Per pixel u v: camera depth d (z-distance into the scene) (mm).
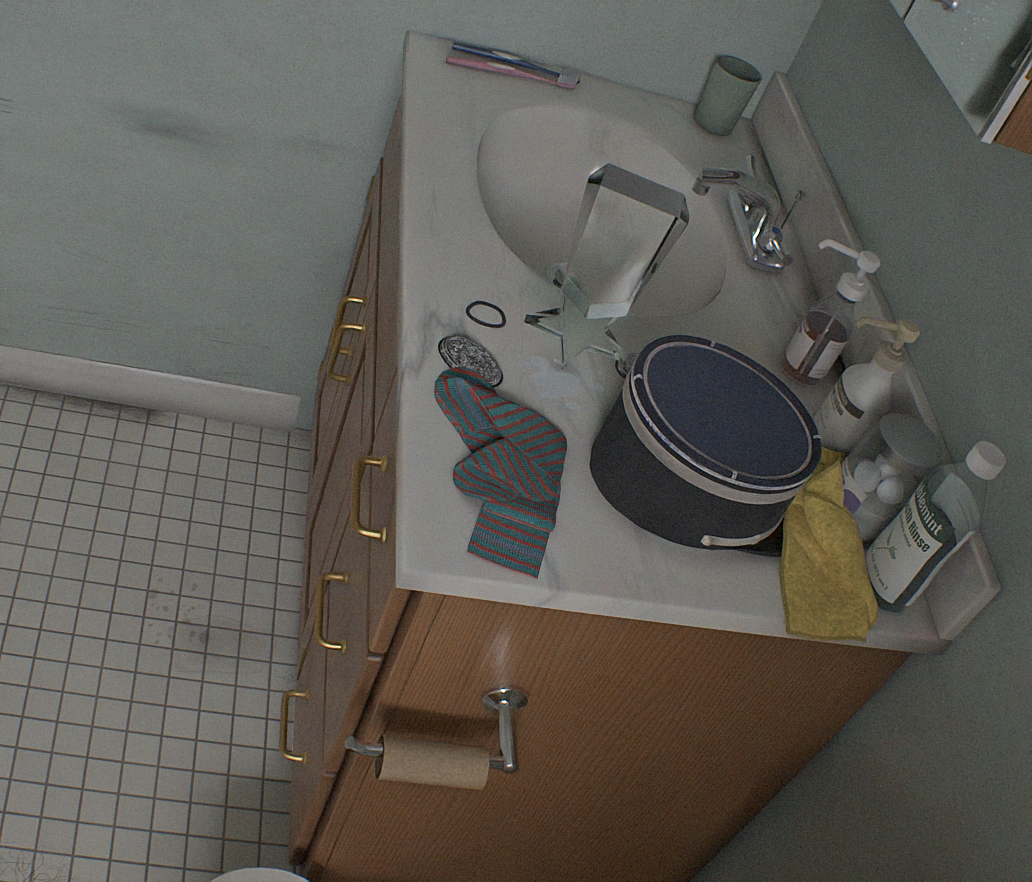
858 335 1412
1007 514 1128
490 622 1105
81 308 1982
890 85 1460
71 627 1799
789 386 1368
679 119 1731
